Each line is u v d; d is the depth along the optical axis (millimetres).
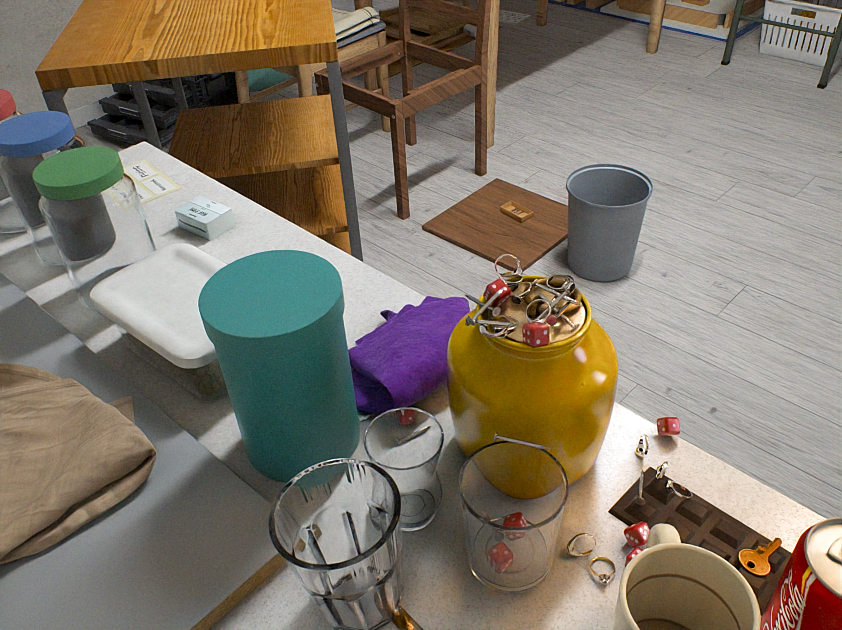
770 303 2196
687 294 2247
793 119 3092
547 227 2532
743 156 2875
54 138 849
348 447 664
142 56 1253
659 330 2129
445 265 2423
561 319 564
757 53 3649
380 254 2490
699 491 628
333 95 1321
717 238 2464
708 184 2729
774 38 3564
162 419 699
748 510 612
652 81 3456
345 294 861
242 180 2404
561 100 3346
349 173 1421
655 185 2742
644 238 2485
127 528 607
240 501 622
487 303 559
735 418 1863
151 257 804
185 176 1099
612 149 2971
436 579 578
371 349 752
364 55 2713
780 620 482
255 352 551
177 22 1382
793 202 2608
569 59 3710
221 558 581
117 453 628
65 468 623
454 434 690
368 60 2707
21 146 835
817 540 461
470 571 582
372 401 711
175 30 1347
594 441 597
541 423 552
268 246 946
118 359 794
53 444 666
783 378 1960
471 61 2618
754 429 1833
